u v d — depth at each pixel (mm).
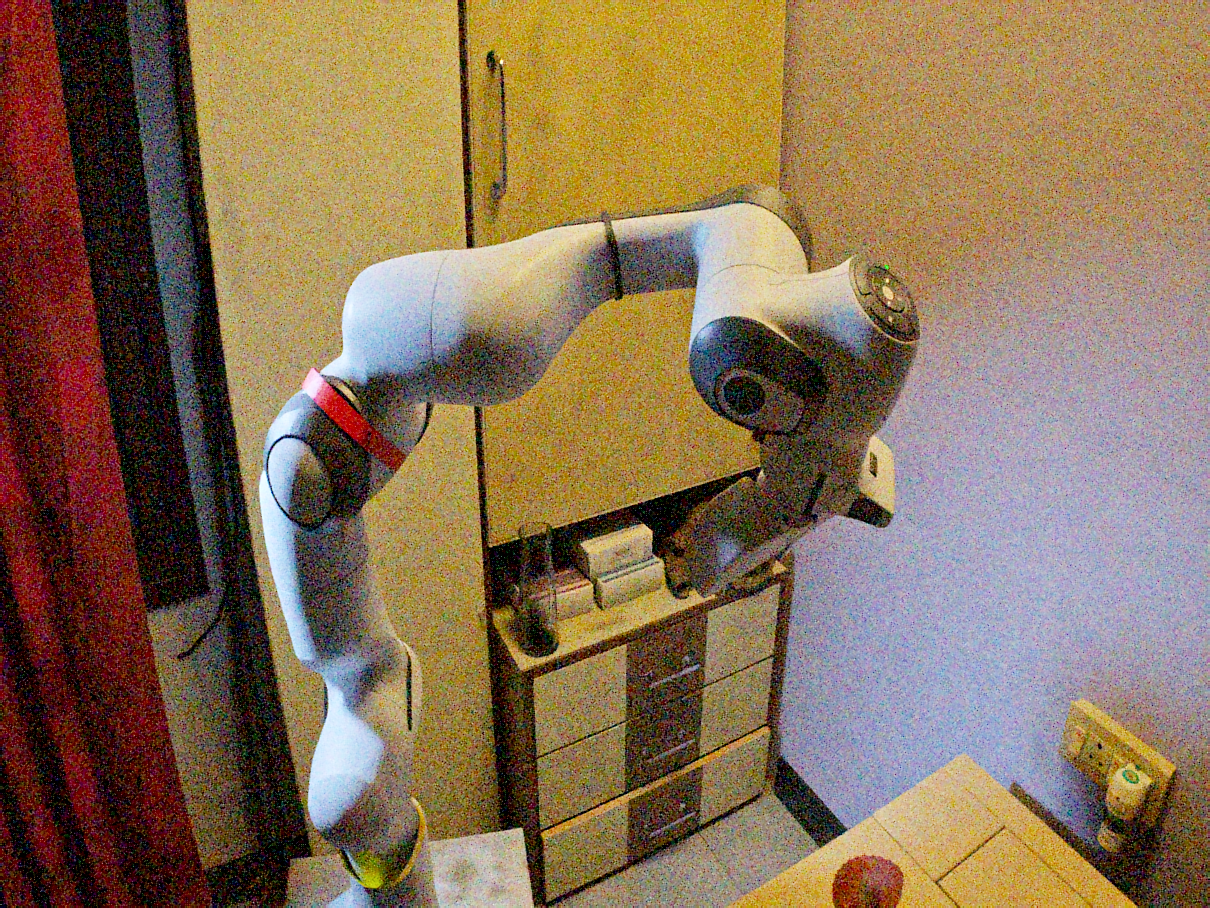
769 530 696
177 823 1405
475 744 1638
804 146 1535
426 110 1223
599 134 1378
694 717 1757
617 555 1649
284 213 1164
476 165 1290
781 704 1903
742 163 1539
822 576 1696
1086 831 1148
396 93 1192
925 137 1259
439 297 636
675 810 1796
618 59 1352
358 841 795
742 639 1757
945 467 1338
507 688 1597
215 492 1414
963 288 1243
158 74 1169
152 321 1271
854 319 553
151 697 1323
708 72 1443
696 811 1835
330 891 1131
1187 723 975
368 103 1176
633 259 687
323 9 1102
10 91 956
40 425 1101
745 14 1443
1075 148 1016
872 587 1555
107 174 1171
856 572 1593
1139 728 1046
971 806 1132
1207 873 962
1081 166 1013
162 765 1361
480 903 1124
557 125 1336
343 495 667
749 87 1495
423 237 1283
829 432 613
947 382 1306
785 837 1847
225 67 1061
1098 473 1065
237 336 1182
